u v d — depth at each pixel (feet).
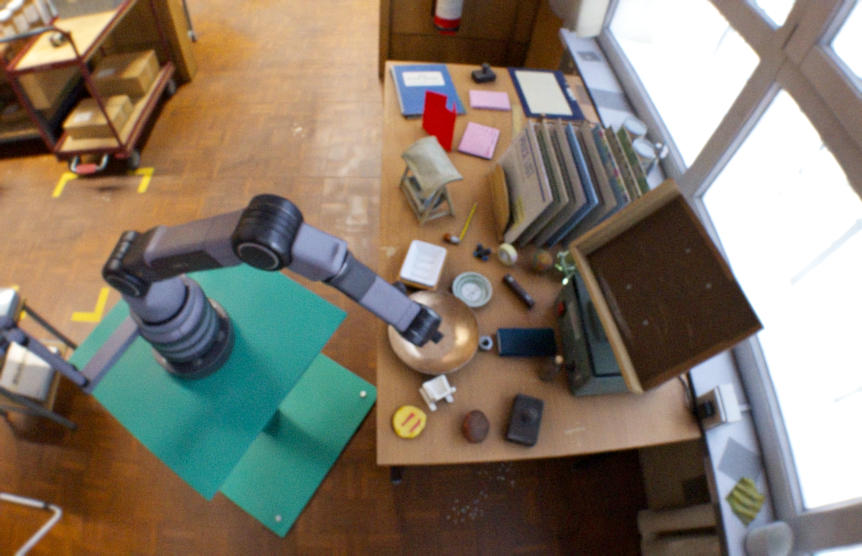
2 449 4.428
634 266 3.043
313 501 4.842
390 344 3.461
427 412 3.214
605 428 3.261
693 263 2.744
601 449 3.173
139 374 3.144
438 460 3.040
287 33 9.712
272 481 4.861
